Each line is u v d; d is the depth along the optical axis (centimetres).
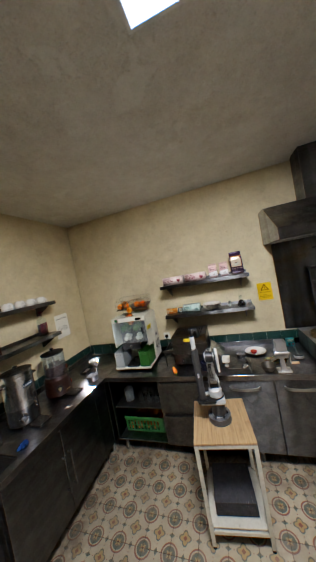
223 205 229.6
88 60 83.1
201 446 131.5
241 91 112.8
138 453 217.5
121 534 151.0
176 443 201.1
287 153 196.1
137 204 255.7
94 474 183.9
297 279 213.2
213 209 233.1
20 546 120.0
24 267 220.4
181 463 197.4
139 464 204.6
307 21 83.8
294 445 169.4
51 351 202.2
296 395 166.0
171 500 167.2
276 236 167.0
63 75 87.1
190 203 240.2
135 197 234.5
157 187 218.4
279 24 82.9
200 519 151.1
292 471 172.0
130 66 88.5
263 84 110.9
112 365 246.8
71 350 263.2
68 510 153.4
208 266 226.3
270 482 166.9
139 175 185.3
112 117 114.2
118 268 275.0
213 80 102.8
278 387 169.5
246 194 221.8
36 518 131.1
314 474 166.7
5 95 90.9
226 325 239.1
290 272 214.6
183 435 198.2
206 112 123.6
